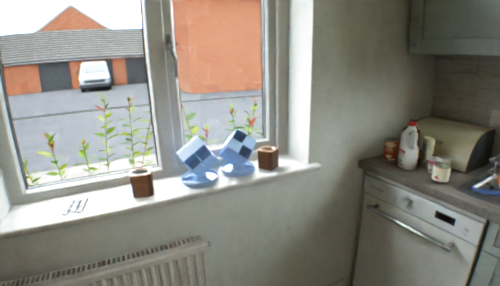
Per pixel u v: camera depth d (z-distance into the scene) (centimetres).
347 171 144.7
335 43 121.3
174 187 109.2
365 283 157.0
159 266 99.3
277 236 133.2
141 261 96.2
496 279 94.0
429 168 126.1
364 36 128.1
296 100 131.6
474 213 96.4
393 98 147.9
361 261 157.9
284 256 138.7
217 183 112.0
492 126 136.1
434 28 126.3
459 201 101.3
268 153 121.6
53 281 83.2
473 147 123.2
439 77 158.4
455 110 153.0
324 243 150.4
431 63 157.1
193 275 107.7
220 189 108.6
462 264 104.7
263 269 134.3
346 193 148.6
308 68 120.3
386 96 144.8
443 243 111.7
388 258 139.9
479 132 127.5
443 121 148.7
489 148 130.6
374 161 143.8
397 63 143.0
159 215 103.4
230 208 117.0
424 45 131.9
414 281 126.7
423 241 120.5
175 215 106.3
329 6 115.3
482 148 126.2
